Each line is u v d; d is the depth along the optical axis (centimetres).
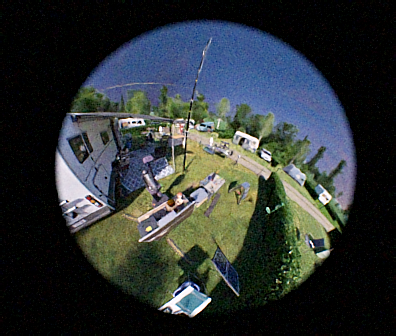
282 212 118.4
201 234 136.4
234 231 151.3
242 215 197.4
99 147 69.1
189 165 364.4
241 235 140.8
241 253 96.9
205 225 158.2
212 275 52.3
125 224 85.7
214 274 54.5
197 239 124.1
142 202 154.5
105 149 99.9
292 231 62.3
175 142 486.8
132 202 139.9
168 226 82.9
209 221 170.0
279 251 43.8
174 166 330.9
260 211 212.3
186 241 114.6
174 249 91.3
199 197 163.1
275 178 279.0
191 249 100.9
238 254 95.2
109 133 124.6
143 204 152.2
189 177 296.7
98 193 45.8
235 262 77.8
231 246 114.8
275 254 44.7
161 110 2075.0
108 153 117.9
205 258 86.7
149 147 435.6
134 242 66.3
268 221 155.1
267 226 140.6
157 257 63.3
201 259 84.2
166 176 267.9
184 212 102.1
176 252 86.6
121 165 156.2
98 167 61.8
